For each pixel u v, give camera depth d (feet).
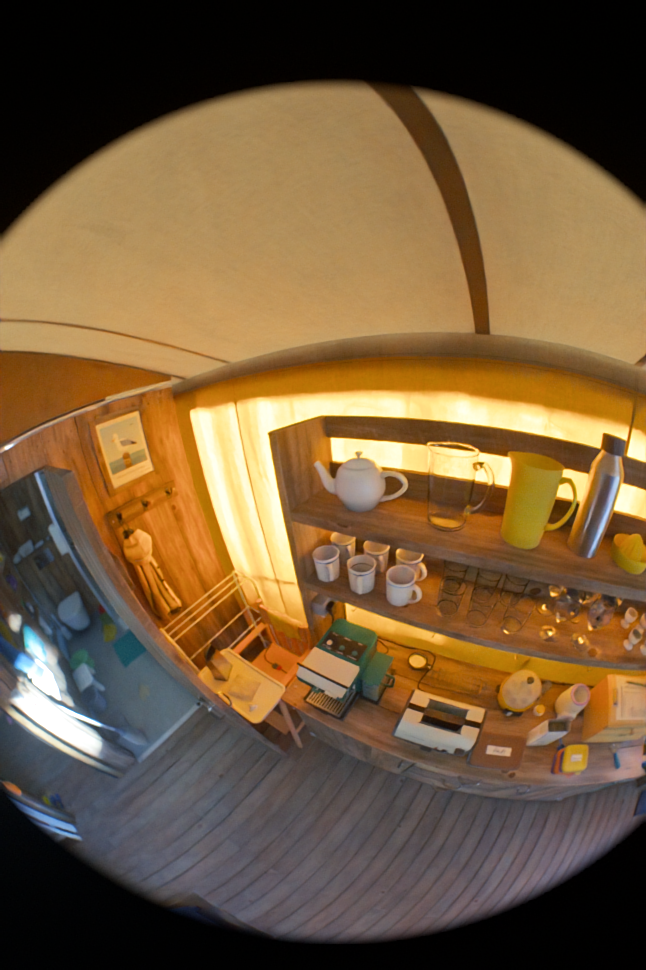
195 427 4.216
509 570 1.522
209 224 0.709
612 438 1.030
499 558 1.554
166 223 0.590
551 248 0.534
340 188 0.547
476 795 2.672
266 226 0.805
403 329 1.943
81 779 1.794
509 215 0.464
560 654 1.528
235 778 3.441
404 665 3.325
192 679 1.974
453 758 1.994
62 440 2.303
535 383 1.628
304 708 2.847
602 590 1.160
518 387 1.733
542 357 1.492
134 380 3.031
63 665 4.287
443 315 1.580
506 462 2.076
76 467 2.597
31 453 1.887
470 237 0.722
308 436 2.380
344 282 1.356
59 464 2.337
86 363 2.239
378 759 3.080
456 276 1.090
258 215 0.709
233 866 1.301
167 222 0.585
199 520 4.840
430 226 0.729
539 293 0.931
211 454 4.273
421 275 1.168
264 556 4.875
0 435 1.328
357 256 1.073
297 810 2.884
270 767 3.794
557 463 1.422
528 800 1.954
